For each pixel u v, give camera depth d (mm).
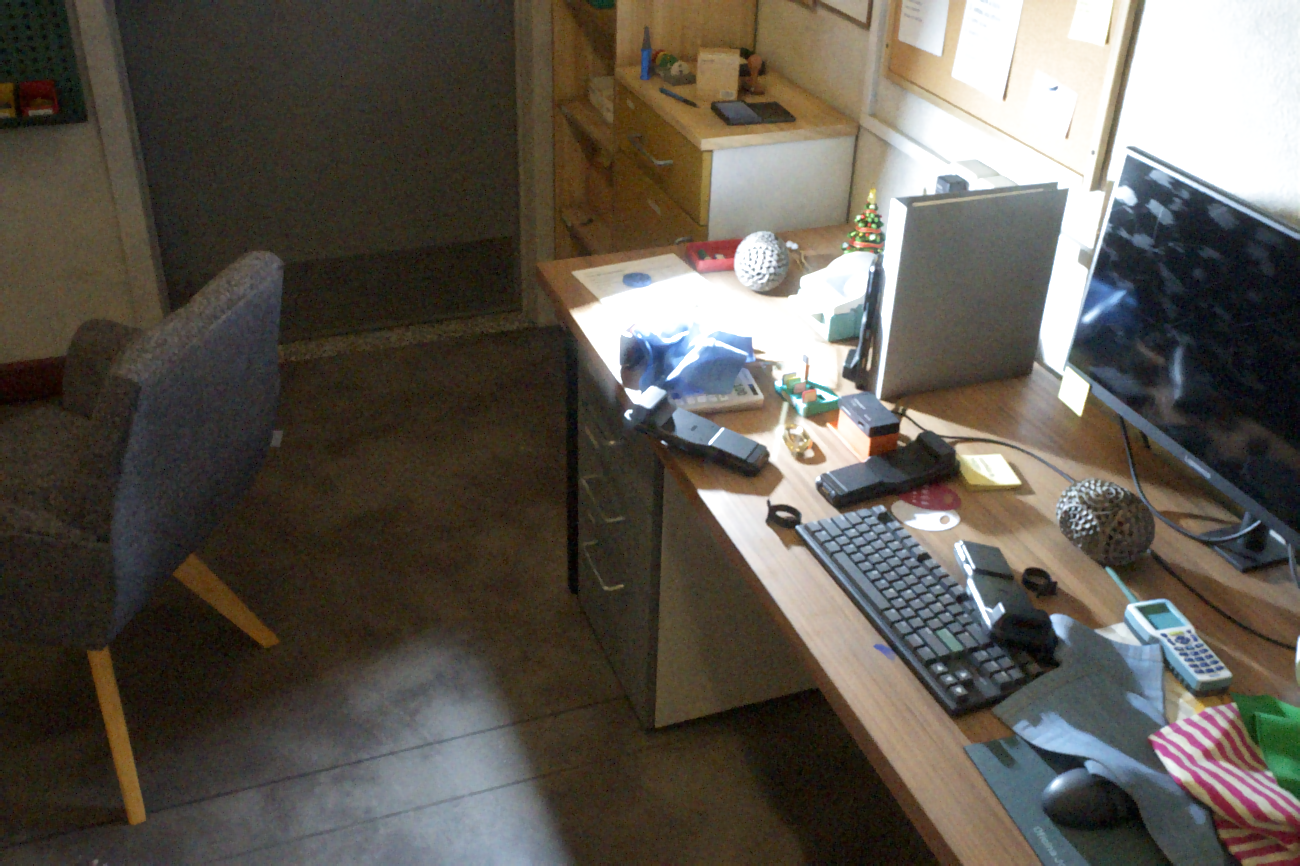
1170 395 1581
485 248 3710
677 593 2211
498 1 3374
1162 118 1785
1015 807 1279
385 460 3137
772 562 1615
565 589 2730
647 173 2788
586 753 2327
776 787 2271
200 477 2040
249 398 2142
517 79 3471
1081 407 1737
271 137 3338
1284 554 1649
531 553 2834
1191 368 1545
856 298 2105
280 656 2524
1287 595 1589
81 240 3189
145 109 3193
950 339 1966
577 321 2176
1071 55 1922
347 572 2757
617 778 2278
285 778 2256
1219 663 1436
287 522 2906
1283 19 1567
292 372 3498
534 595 2709
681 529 2141
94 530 1822
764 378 2023
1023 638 1449
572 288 2286
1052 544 1666
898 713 1391
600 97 3260
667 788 2262
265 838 2142
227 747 2314
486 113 3513
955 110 2217
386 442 3207
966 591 1542
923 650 1448
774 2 2833
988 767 1324
